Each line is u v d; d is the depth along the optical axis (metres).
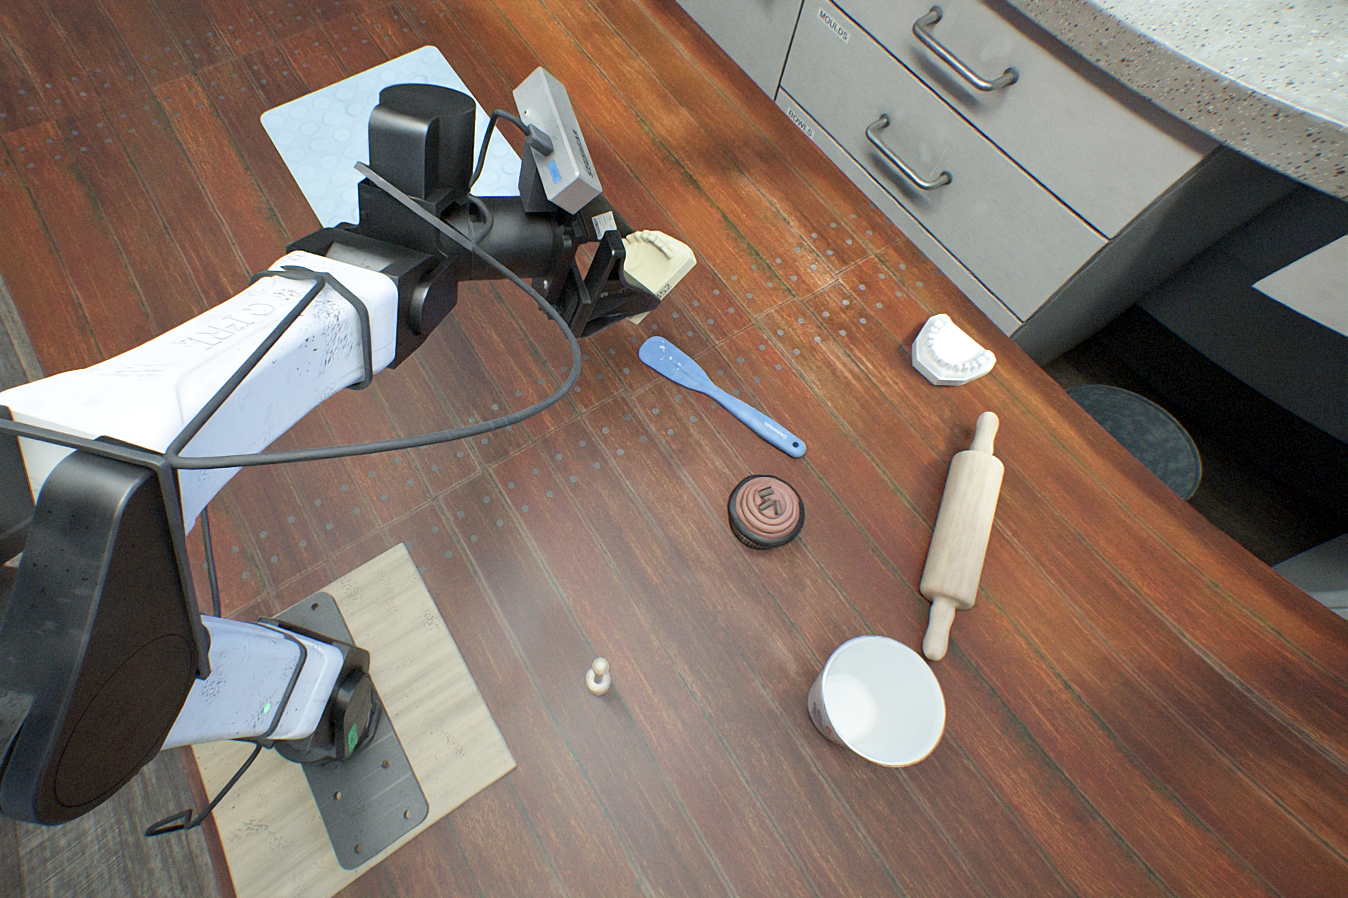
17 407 0.263
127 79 0.934
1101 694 0.635
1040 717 0.627
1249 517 1.431
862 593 0.668
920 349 0.754
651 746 0.617
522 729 0.622
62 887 1.201
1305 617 0.666
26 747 0.241
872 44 0.928
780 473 0.716
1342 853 0.604
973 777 0.608
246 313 0.345
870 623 0.657
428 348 0.775
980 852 0.588
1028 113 0.799
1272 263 1.278
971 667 0.642
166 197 0.859
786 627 0.656
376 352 0.409
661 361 0.762
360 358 0.401
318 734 0.487
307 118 0.904
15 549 0.281
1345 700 0.642
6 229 0.838
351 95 0.920
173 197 0.859
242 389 0.313
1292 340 1.344
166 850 1.210
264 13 0.985
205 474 0.300
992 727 0.623
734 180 0.868
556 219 0.506
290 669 0.439
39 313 0.794
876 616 0.660
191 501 0.290
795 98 1.095
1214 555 0.684
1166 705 0.634
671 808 0.598
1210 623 0.661
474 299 0.801
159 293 0.804
